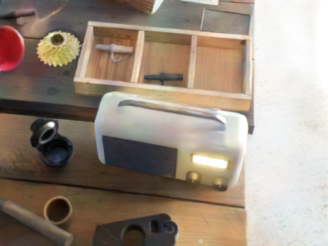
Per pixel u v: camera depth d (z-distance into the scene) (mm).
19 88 1215
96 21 1333
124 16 1342
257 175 1852
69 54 1259
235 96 1131
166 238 947
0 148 1091
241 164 957
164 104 964
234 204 1011
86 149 1085
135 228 978
